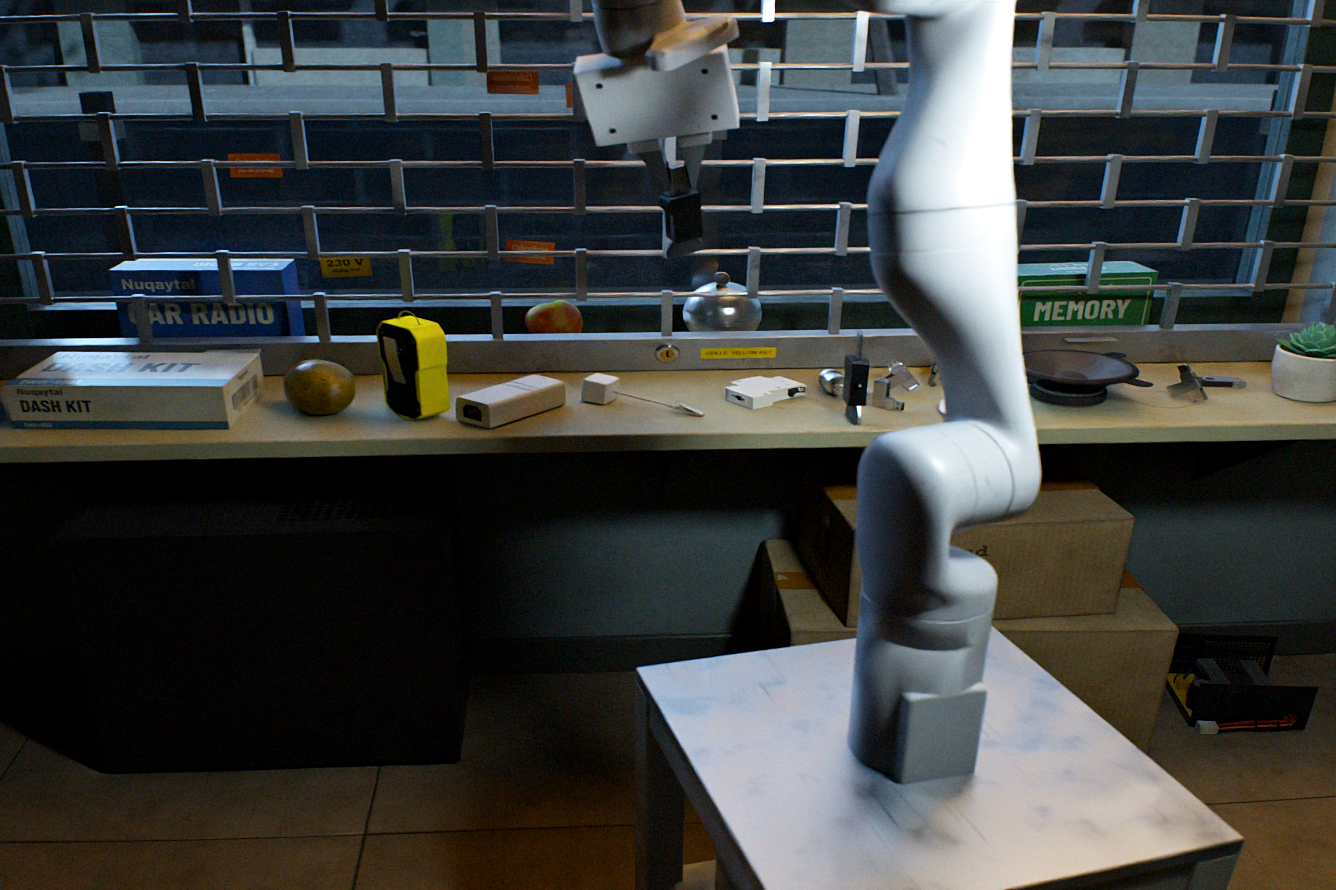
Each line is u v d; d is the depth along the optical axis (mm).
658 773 1099
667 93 1099
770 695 1042
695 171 1176
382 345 1317
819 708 1024
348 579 1419
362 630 1452
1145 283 1579
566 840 1419
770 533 1686
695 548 1691
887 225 805
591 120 1124
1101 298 1581
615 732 1624
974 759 934
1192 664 1744
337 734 1520
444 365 1308
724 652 1759
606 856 1393
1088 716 1015
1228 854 869
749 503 1663
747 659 1098
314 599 1429
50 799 1487
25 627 1689
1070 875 830
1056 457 1655
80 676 1716
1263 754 1580
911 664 887
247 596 1422
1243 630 1790
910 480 821
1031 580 1440
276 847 1407
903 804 904
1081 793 917
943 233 786
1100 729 997
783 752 965
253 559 1400
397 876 1361
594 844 1412
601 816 1461
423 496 1489
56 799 1487
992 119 788
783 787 923
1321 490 1702
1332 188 1601
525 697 1704
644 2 1019
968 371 843
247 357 1379
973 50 795
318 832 1433
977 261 791
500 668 1750
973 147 783
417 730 1524
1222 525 1719
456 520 1557
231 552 1394
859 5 774
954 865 841
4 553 1634
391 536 1396
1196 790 1509
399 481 1535
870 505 867
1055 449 1649
